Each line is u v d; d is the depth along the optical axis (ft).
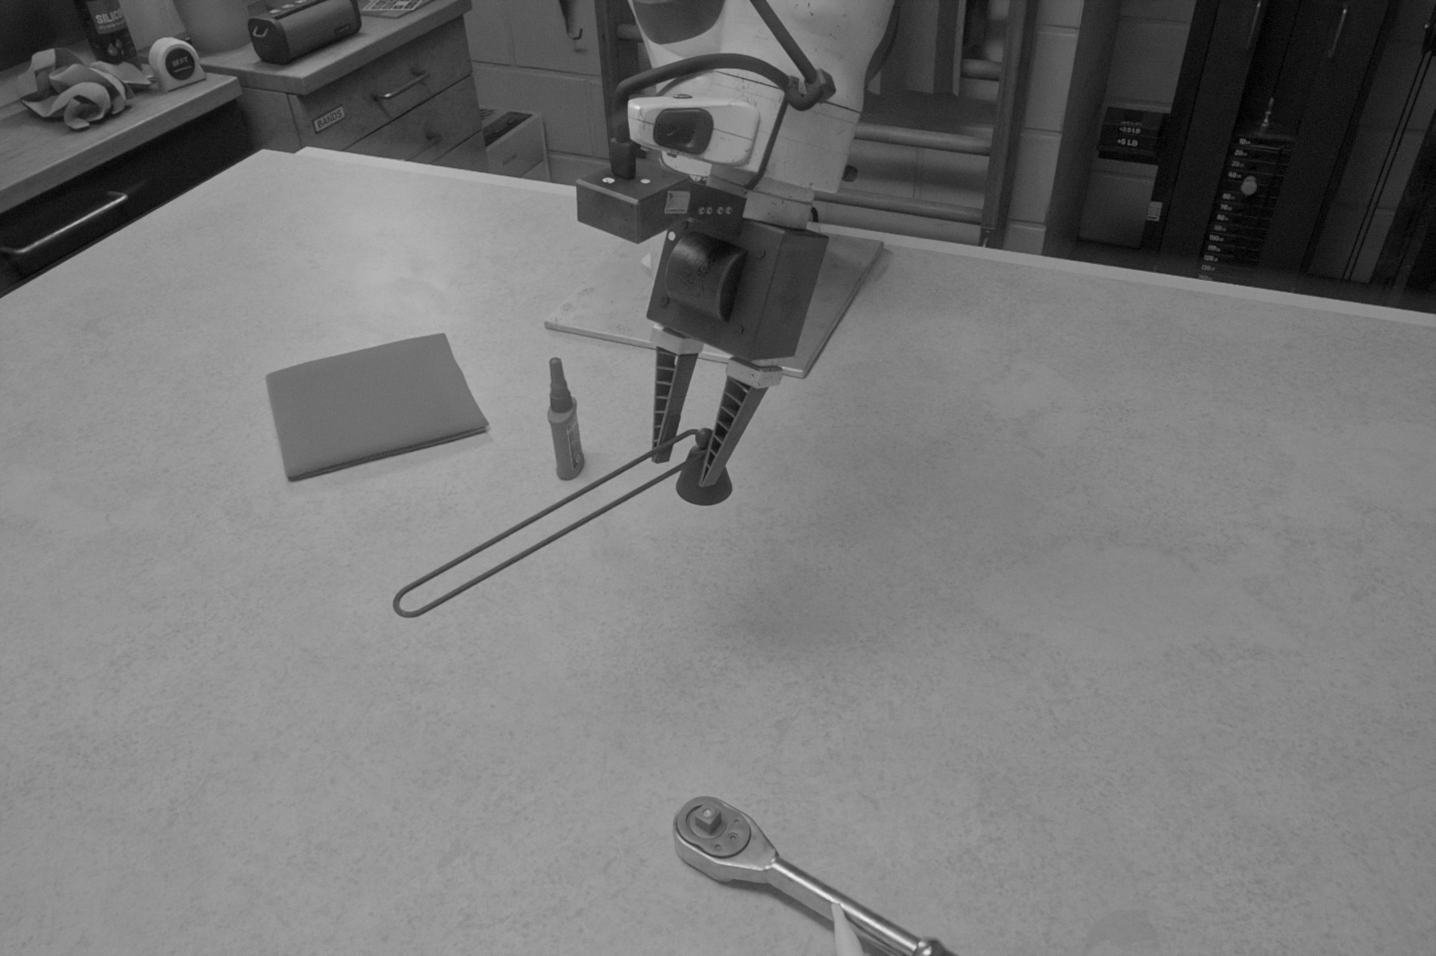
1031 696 2.454
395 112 6.832
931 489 3.021
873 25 1.959
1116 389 3.355
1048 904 2.071
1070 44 7.003
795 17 1.916
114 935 2.090
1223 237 8.286
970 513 2.938
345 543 2.934
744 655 2.578
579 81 8.612
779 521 2.940
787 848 2.182
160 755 2.414
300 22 6.096
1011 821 2.211
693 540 2.894
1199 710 2.408
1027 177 7.619
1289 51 7.744
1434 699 2.408
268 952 2.053
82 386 3.575
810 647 2.590
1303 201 7.789
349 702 2.511
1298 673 2.478
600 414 3.350
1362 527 2.841
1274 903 2.057
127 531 3.005
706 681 2.521
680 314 2.174
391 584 2.806
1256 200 8.036
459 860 2.188
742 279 2.087
